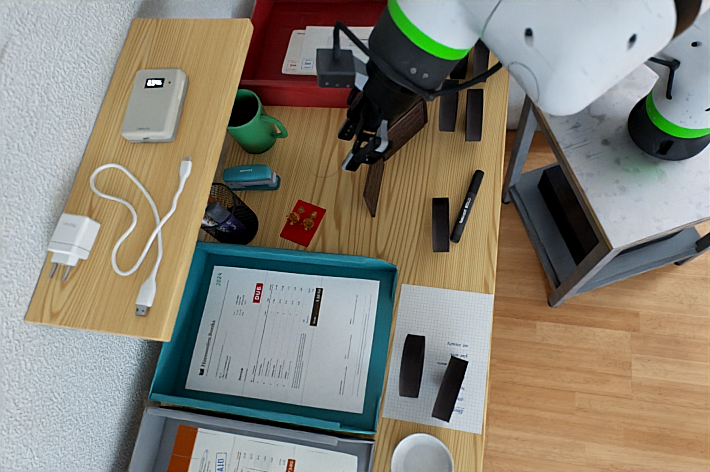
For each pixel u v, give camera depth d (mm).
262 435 724
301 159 871
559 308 1422
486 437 1341
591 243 1218
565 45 381
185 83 607
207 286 814
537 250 1355
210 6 855
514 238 1508
